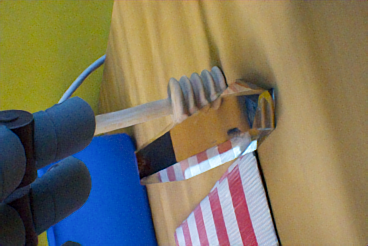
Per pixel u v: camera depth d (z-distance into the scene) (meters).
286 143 0.228
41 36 0.769
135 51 0.475
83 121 0.176
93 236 0.501
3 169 0.148
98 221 0.505
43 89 0.754
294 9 0.204
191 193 0.379
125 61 0.524
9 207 0.169
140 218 0.516
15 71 0.752
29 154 0.162
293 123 0.219
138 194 0.520
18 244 0.167
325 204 0.206
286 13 0.210
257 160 0.260
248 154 0.262
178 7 0.338
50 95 0.754
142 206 0.519
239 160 0.278
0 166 0.147
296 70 0.210
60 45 0.772
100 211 0.507
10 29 0.763
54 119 0.169
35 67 0.758
